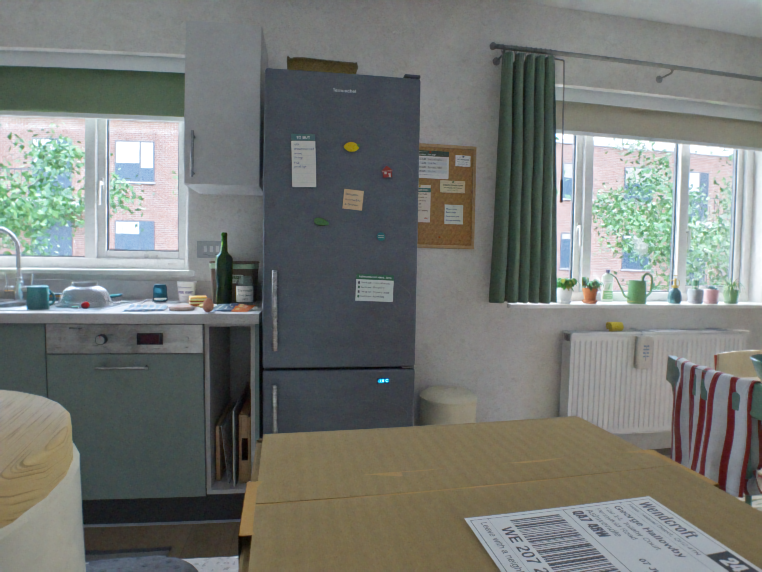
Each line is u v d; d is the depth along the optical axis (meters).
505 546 0.183
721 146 2.935
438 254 2.615
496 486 0.234
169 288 2.389
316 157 1.816
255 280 2.299
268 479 0.238
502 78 2.471
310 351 1.854
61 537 0.127
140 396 1.864
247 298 2.108
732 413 1.070
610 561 0.173
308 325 1.847
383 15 2.498
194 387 1.894
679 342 2.733
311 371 1.861
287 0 2.418
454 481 0.240
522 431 0.315
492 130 2.624
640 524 0.198
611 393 2.681
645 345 2.648
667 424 2.756
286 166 1.801
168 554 1.764
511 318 2.701
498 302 2.528
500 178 2.498
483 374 2.694
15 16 2.221
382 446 0.286
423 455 0.273
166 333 1.865
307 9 2.436
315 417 1.871
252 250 2.462
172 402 1.884
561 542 0.186
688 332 2.740
